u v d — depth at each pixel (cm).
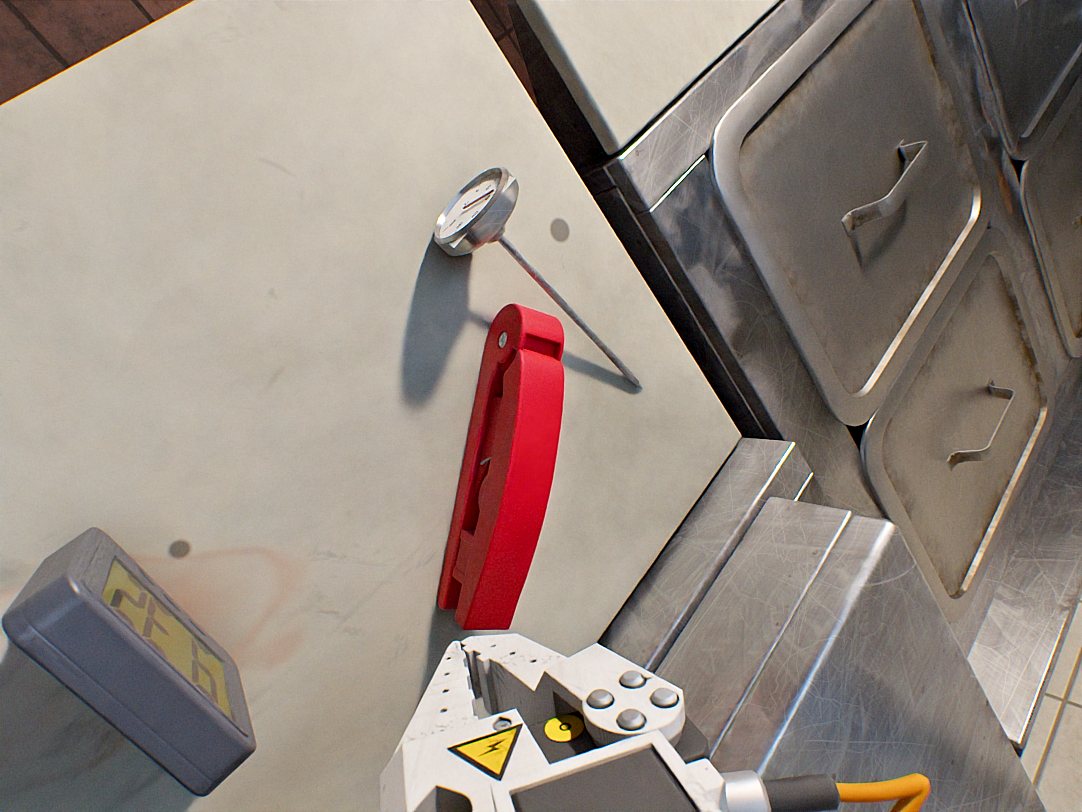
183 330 22.7
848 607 27.8
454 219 26.9
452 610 29.2
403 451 27.5
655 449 35.9
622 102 33.4
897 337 49.5
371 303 26.4
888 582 29.3
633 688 13.4
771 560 32.2
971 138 54.1
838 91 43.9
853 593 28.1
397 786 12.1
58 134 20.5
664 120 35.1
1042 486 67.7
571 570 32.9
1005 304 60.4
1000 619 60.3
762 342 40.7
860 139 45.7
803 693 26.2
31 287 20.3
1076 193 69.1
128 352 21.8
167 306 22.4
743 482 37.5
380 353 26.7
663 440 36.2
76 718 21.5
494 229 25.0
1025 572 62.1
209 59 22.8
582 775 9.5
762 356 40.7
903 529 50.7
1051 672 55.4
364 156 26.0
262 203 23.9
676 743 12.4
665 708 12.6
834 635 27.2
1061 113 64.6
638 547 35.5
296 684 25.4
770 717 26.0
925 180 51.0
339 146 25.4
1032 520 65.6
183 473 22.9
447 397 28.6
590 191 36.9
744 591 31.8
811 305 43.3
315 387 25.3
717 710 27.8
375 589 27.1
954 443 55.8
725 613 31.5
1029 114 61.4
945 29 51.8
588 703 13.1
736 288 39.1
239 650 24.2
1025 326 62.1
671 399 36.4
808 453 44.0
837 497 46.2
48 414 20.7
